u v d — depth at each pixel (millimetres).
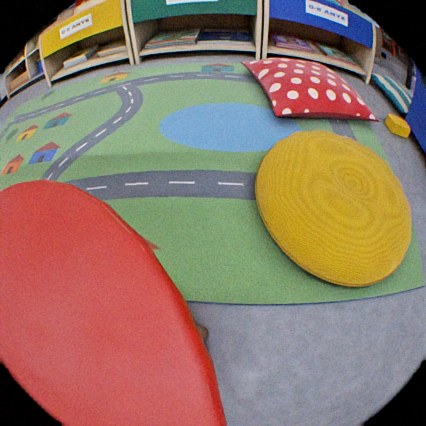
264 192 411
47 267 95
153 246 424
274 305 369
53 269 94
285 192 388
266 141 557
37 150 605
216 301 371
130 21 678
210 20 967
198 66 809
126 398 66
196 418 63
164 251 419
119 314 85
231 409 279
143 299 88
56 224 107
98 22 643
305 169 408
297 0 538
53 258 97
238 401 286
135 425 59
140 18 673
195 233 435
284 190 391
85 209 111
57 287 90
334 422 230
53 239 102
